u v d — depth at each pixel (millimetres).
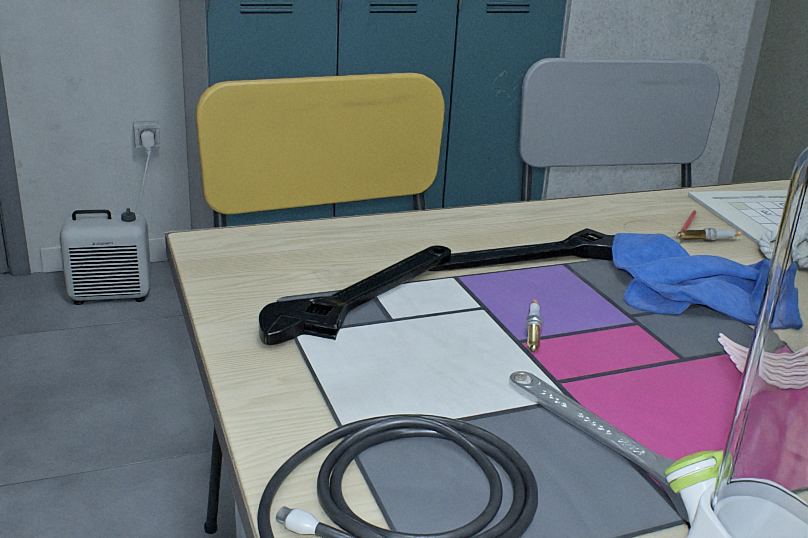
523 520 504
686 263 814
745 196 1086
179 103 2374
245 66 1900
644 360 699
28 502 1559
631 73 1507
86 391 1898
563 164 1553
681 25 2277
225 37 1858
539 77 1470
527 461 569
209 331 710
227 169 1227
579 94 1501
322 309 728
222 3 1826
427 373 664
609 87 1509
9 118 2233
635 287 802
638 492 545
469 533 495
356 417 605
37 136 2277
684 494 466
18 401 1848
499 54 2107
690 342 731
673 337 737
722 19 2315
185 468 1674
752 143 3093
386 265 848
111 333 2138
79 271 2210
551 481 551
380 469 553
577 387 656
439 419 596
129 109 2333
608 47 2226
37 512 1536
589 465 568
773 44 2947
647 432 606
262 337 688
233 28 1856
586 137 1541
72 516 1533
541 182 2311
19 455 1681
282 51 1915
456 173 2206
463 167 2206
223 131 1202
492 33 2077
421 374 662
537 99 1487
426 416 597
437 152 1363
